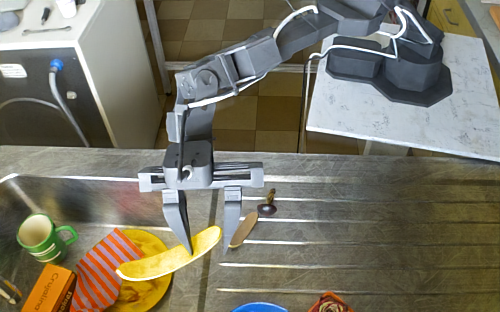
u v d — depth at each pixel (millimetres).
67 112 1309
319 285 661
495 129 832
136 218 897
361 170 800
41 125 1471
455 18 1362
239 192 491
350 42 944
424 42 842
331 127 848
